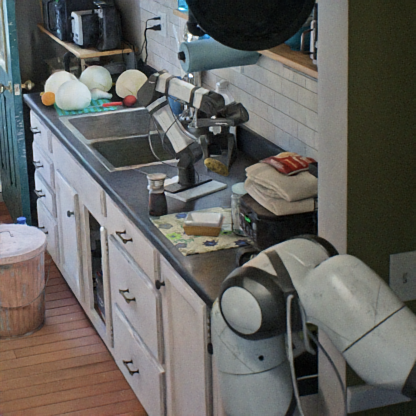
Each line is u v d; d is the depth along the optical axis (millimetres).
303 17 2076
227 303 1464
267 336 1449
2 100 5944
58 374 4397
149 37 5217
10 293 4655
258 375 1546
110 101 5013
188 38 4204
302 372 2497
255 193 2795
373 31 2138
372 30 2136
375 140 2200
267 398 1551
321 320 1428
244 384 1552
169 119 3727
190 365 3221
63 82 5032
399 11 2141
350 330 1390
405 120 2206
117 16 5468
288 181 2681
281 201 2660
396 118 2200
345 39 2133
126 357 3941
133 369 3862
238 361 1550
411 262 2289
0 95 6028
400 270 2287
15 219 5987
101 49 5367
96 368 4425
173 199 3684
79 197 4465
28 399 4222
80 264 4563
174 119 3717
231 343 1552
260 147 3978
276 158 2768
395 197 2246
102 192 4016
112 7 5336
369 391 2329
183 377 3306
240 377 1553
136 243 3611
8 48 5469
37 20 6277
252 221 2721
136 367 3817
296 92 3670
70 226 4661
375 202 2236
